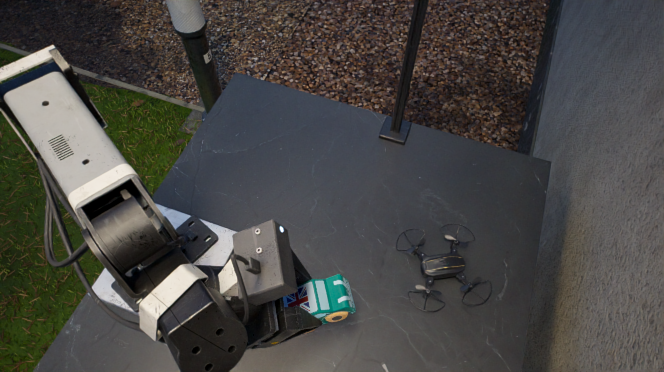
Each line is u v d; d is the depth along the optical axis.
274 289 0.414
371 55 2.311
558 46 1.950
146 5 2.500
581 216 1.044
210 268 0.481
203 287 0.400
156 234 0.413
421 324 0.822
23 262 1.729
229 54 2.313
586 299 0.882
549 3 2.521
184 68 2.260
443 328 0.819
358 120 1.065
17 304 1.641
